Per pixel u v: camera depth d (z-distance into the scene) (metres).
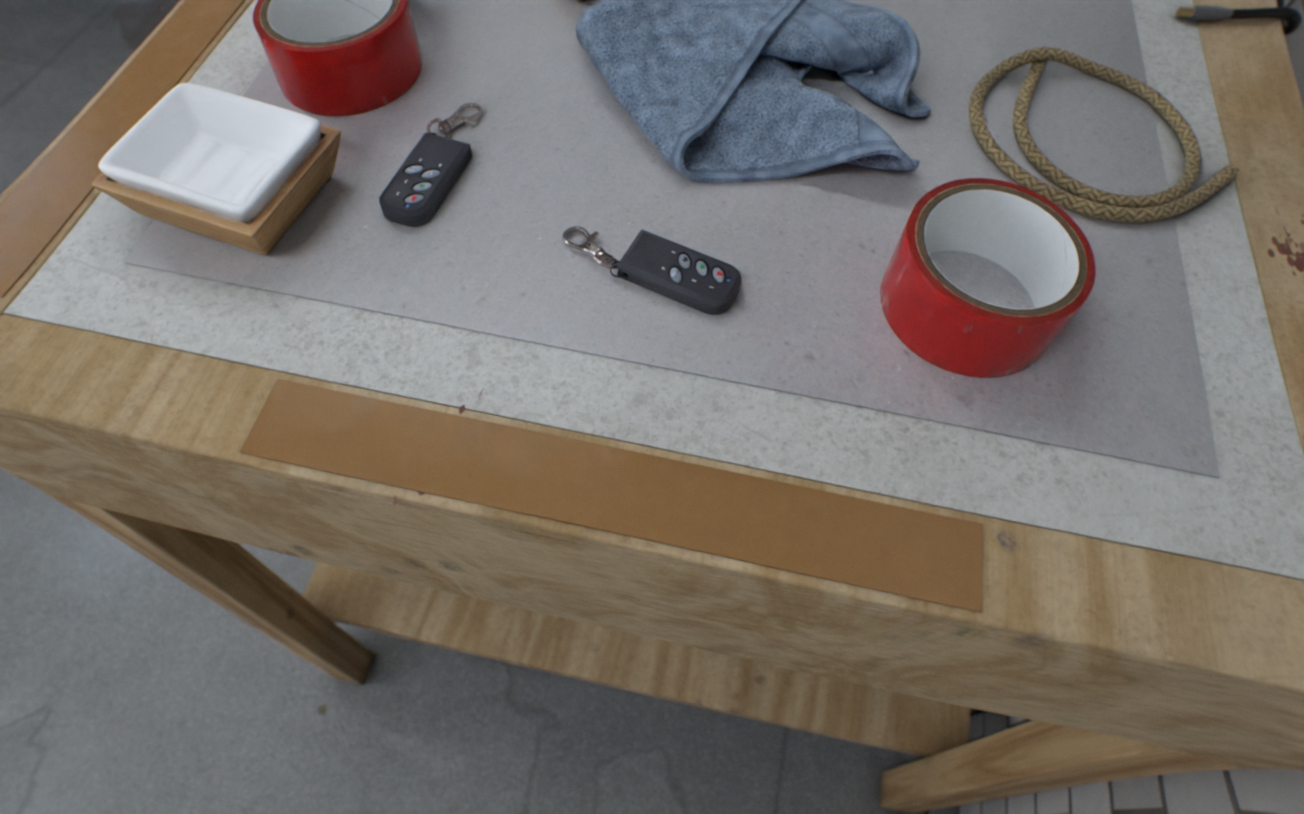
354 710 1.199
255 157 0.512
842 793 1.159
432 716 1.198
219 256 0.498
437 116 0.568
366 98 0.559
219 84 0.584
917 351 0.471
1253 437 0.453
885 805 1.126
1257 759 0.499
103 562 1.301
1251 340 0.489
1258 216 0.544
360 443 0.433
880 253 0.514
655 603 0.485
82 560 1.301
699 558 0.406
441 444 0.434
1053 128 0.582
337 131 0.507
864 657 0.487
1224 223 0.540
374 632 1.260
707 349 0.472
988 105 0.592
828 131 0.534
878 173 0.551
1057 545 0.415
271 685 1.212
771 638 0.495
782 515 0.419
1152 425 0.454
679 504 0.420
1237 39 0.647
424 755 1.170
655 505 0.420
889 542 0.413
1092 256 0.445
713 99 0.549
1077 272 0.439
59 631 1.242
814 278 0.502
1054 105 0.596
